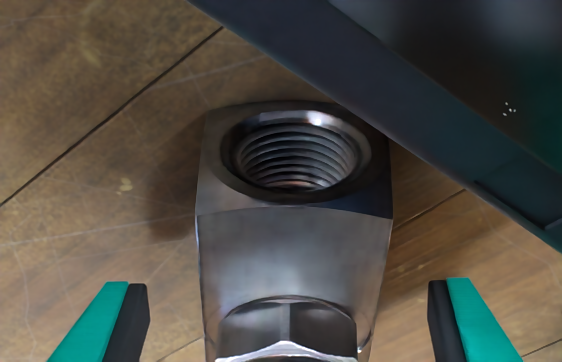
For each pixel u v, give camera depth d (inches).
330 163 4.42
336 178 4.43
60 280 5.49
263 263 4.15
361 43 2.24
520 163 2.57
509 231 5.09
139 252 5.28
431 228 5.08
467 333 4.04
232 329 4.33
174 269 5.39
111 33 4.13
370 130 4.24
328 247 4.06
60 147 4.67
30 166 4.77
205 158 4.07
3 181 4.86
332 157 4.37
